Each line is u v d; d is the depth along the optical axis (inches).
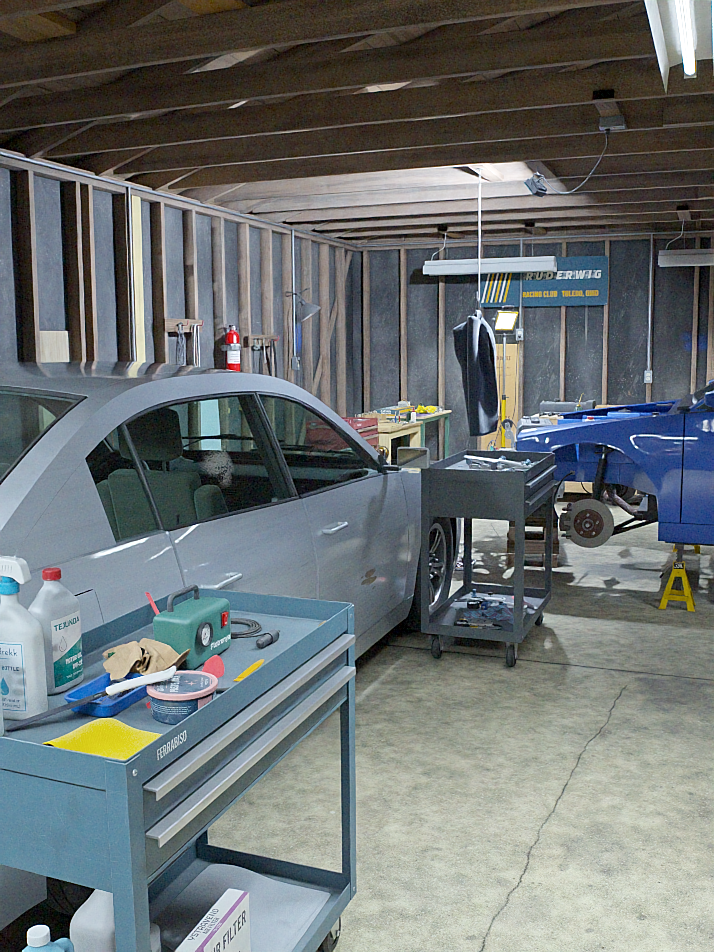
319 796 117.94
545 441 205.46
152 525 123.07
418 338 376.15
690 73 95.89
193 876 90.11
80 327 216.85
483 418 225.32
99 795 52.77
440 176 241.41
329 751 131.27
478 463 183.23
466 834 108.23
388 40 208.49
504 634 162.60
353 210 301.40
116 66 136.33
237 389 124.21
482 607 181.25
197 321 263.56
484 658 170.14
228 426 284.16
